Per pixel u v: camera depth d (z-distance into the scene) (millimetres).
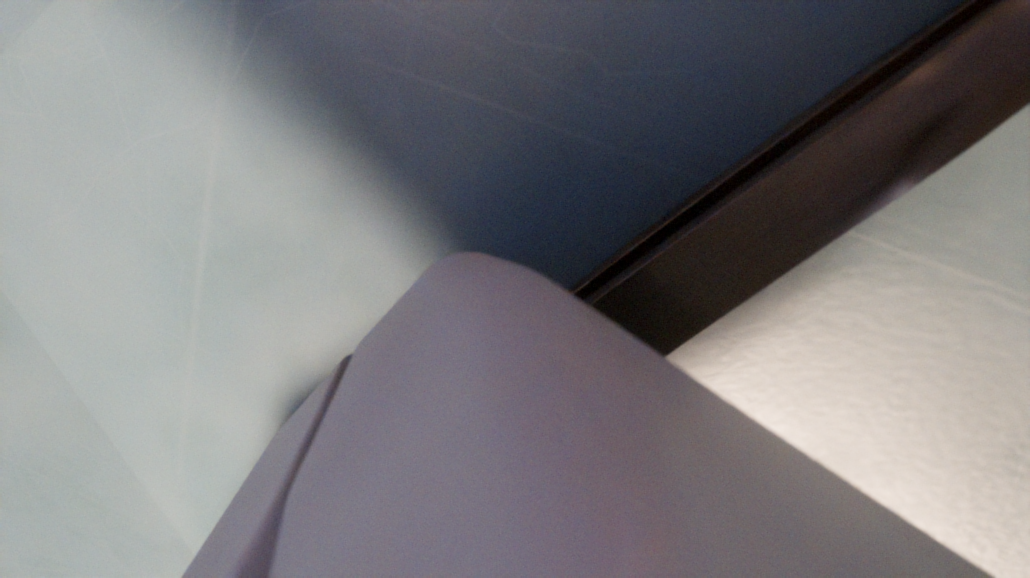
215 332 117
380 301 103
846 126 66
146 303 119
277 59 90
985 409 82
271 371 117
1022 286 75
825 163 67
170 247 112
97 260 118
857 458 90
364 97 89
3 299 131
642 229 85
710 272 76
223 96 96
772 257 73
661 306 79
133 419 135
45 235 119
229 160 100
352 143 93
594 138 82
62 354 133
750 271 74
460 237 94
